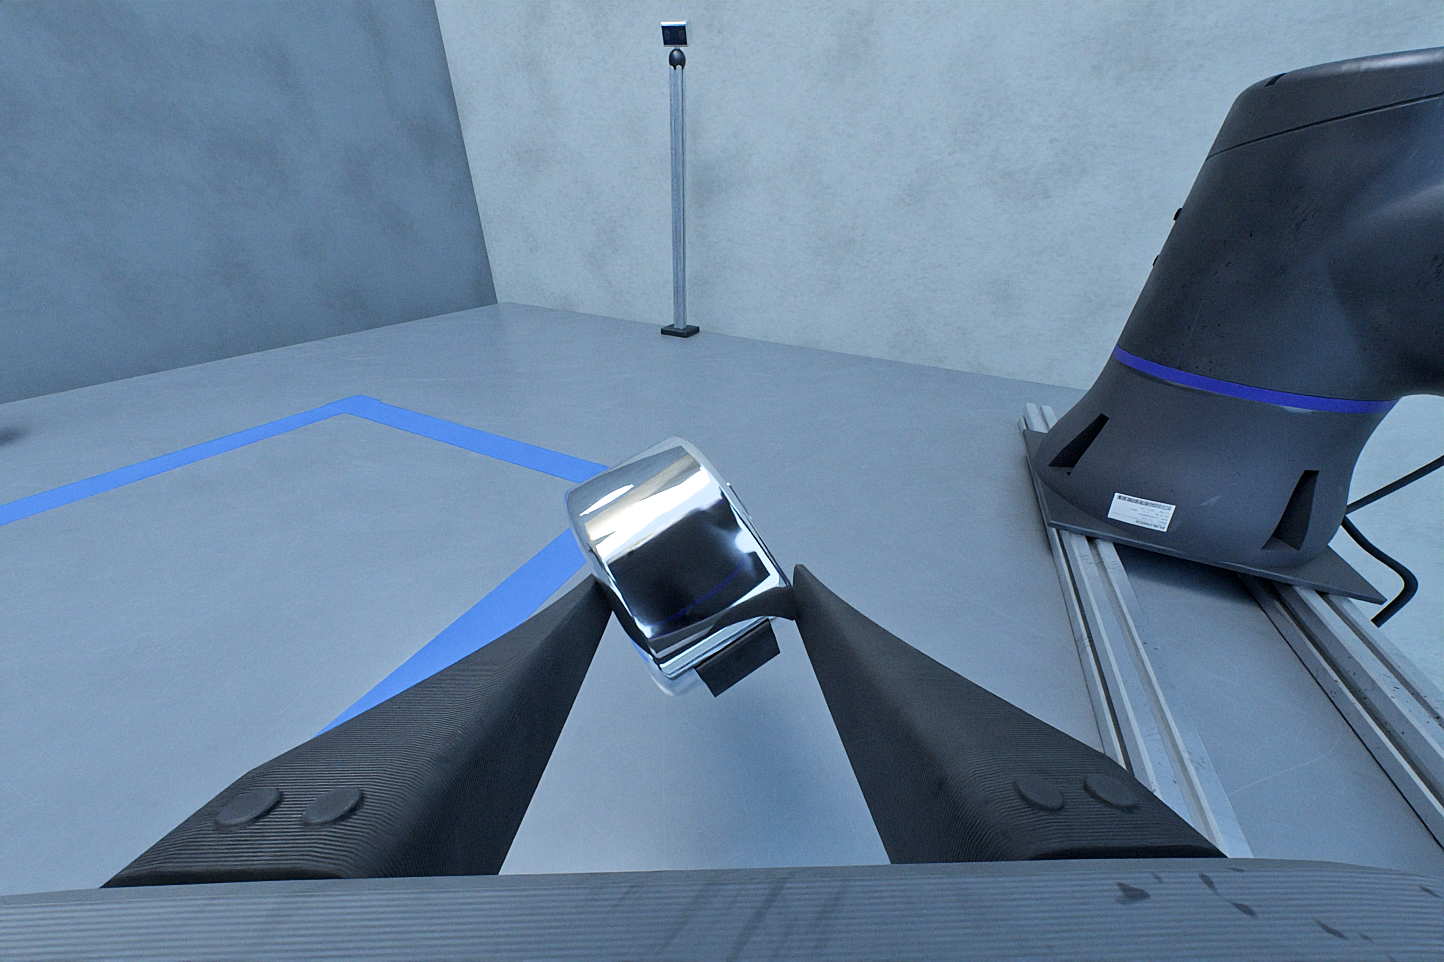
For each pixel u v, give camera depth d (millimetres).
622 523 124
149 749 229
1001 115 705
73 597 307
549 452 503
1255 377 299
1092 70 649
